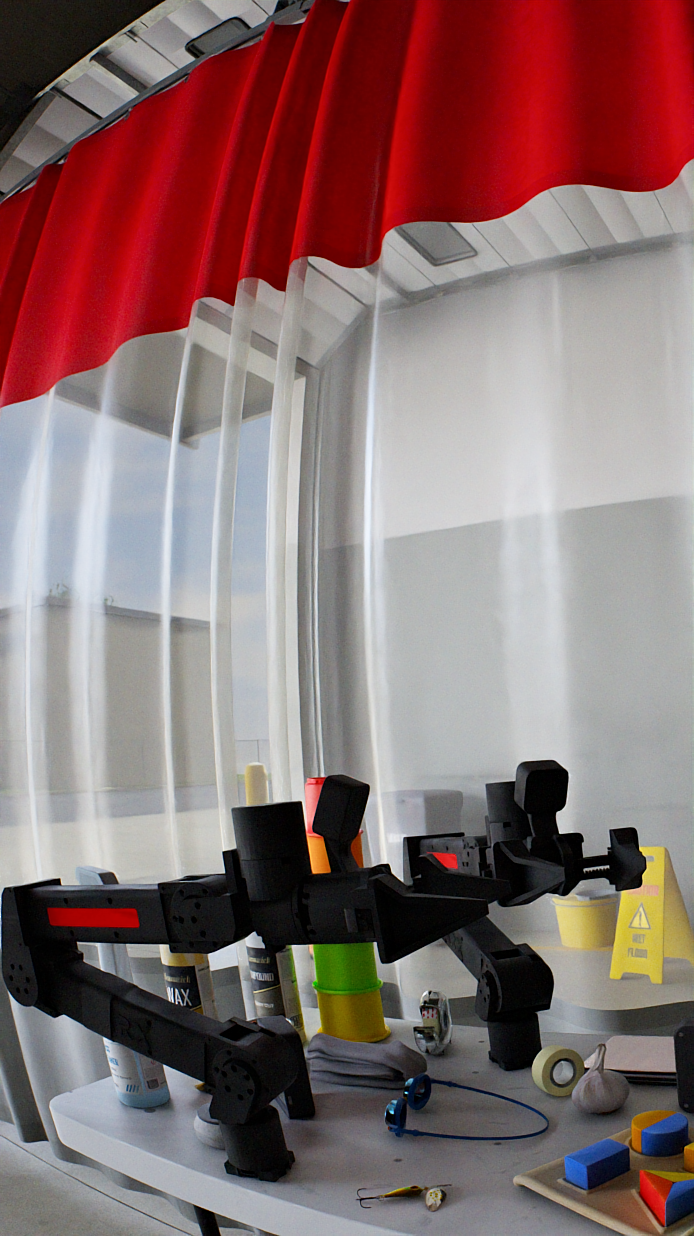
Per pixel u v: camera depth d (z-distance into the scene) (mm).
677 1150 697
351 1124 777
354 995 1049
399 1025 1133
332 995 1042
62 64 2715
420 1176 672
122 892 642
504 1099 849
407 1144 740
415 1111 826
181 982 876
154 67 2549
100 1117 680
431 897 609
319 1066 888
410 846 1174
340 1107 821
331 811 647
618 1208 600
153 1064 754
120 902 639
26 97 2399
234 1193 601
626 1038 1031
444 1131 778
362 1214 587
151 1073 747
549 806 900
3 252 1854
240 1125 623
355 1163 686
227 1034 658
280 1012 1005
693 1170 659
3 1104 1683
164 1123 705
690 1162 661
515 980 959
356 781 678
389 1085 887
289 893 643
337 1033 1037
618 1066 931
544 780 889
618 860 873
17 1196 1378
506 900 814
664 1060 945
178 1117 727
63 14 2549
